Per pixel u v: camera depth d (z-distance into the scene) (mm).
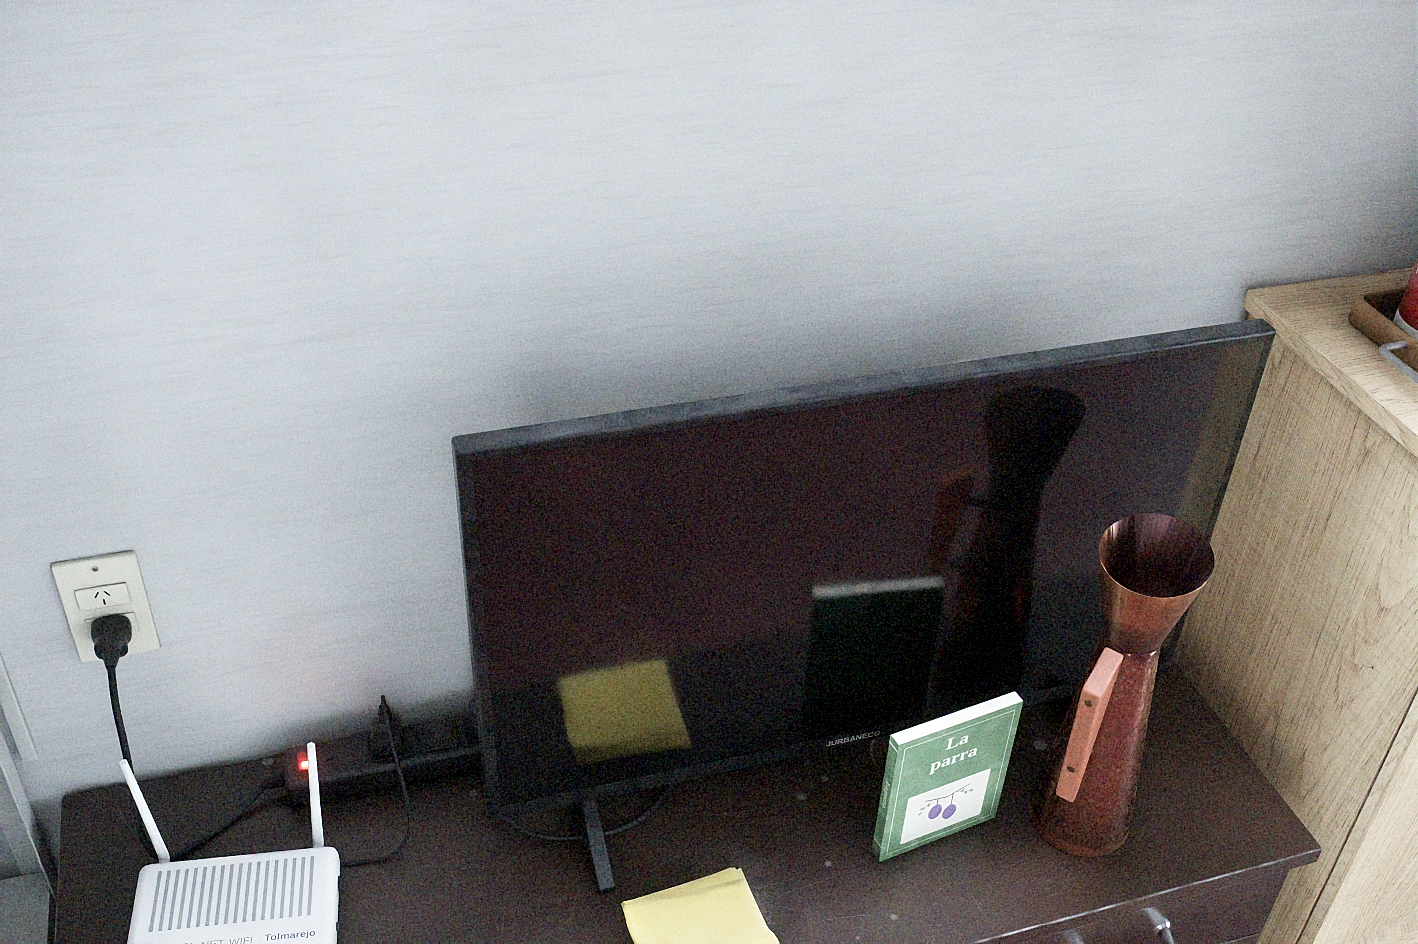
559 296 1251
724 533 1205
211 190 1101
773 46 1172
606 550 1176
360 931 1287
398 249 1178
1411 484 1306
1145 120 1328
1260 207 1434
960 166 1297
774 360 1363
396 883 1330
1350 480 1385
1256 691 1584
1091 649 1453
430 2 1067
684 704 1316
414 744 1423
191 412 1209
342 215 1146
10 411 1158
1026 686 1456
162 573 1296
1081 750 1272
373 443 1282
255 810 1392
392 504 1328
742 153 1222
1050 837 1388
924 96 1243
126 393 1180
